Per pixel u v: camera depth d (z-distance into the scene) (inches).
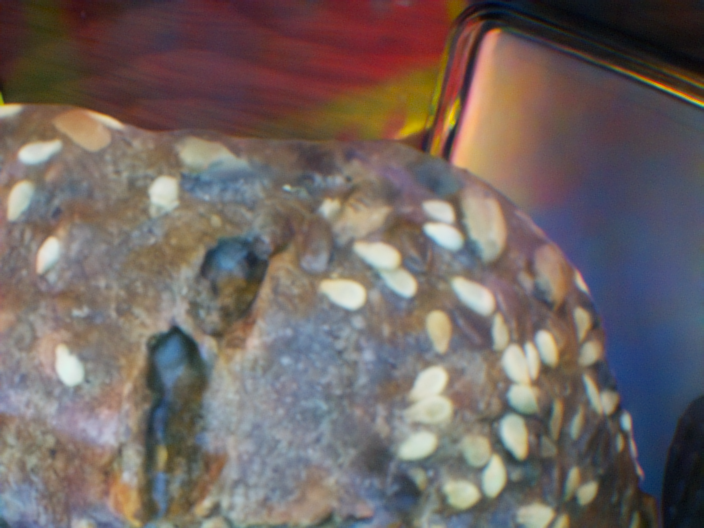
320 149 3.81
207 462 3.79
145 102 10.19
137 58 10.02
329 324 3.64
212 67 9.52
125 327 3.79
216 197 3.86
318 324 3.65
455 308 3.62
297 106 9.14
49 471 4.01
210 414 3.77
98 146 3.90
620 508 4.25
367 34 8.39
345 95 8.79
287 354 3.67
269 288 3.67
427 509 3.74
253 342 3.68
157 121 10.20
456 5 7.78
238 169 3.84
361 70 8.58
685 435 4.48
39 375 3.92
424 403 3.58
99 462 3.83
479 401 3.62
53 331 3.88
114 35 10.07
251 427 3.71
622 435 4.29
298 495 3.70
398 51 8.29
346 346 3.63
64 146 3.90
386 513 3.73
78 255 3.84
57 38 10.54
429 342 3.61
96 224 3.84
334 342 3.65
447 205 3.70
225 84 9.52
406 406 3.59
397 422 3.61
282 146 3.86
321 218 3.68
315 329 3.65
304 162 3.79
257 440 3.71
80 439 3.88
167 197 3.84
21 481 4.10
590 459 3.97
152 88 10.06
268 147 3.86
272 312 3.66
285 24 8.84
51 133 3.93
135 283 3.82
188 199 3.87
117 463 3.81
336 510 3.70
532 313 3.74
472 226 3.66
